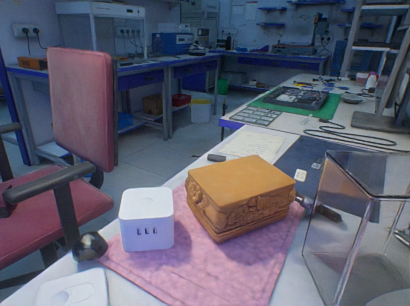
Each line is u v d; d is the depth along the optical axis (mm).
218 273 363
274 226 453
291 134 874
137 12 2193
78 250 358
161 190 434
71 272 363
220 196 389
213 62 3241
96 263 378
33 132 2152
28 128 2069
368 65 3612
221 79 4836
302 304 328
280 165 662
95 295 315
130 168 2196
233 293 335
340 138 852
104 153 930
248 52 4205
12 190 653
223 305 320
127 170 2164
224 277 357
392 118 1021
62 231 840
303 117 1053
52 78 1056
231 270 368
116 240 414
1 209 887
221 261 382
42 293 316
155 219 373
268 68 4749
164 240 391
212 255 391
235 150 745
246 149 753
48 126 2250
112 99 876
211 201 388
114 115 919
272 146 777
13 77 1908
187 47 3031
